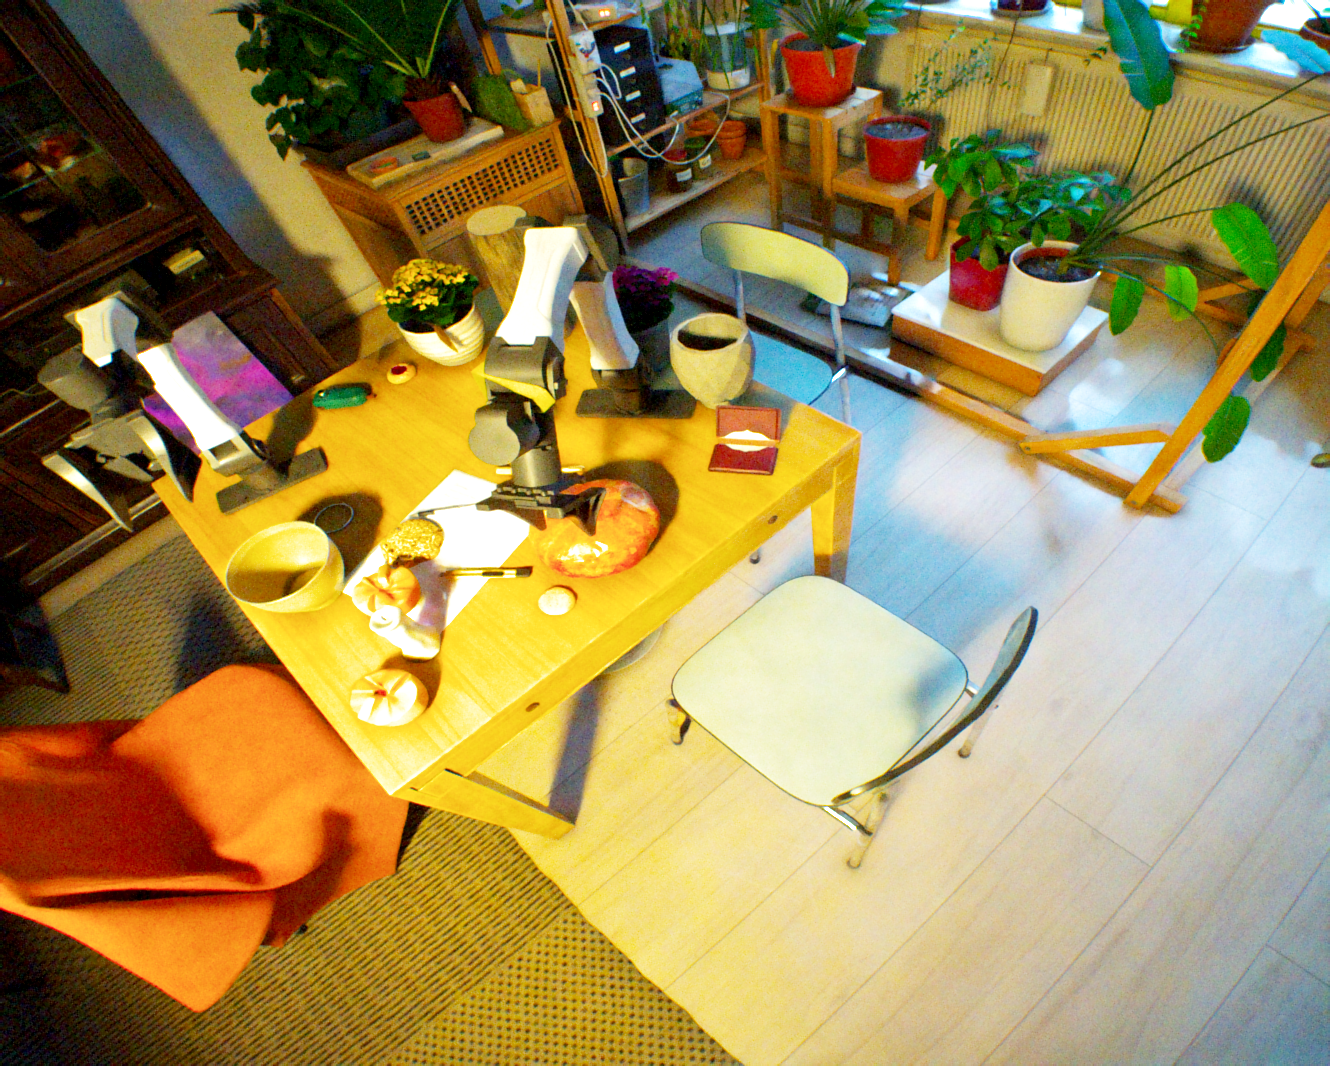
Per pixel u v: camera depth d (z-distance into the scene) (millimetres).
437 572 1092
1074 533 1783
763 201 2961
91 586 2154
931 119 2569
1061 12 2029
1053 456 1936
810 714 1153
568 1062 1233
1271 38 1286
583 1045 1249
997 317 2123
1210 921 1221
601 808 1534
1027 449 1923
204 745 1253
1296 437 1860
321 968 1389
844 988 1257
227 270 2094
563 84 2193
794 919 1345
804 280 1499
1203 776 1384
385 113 2191
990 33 2230
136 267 2184
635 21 2770
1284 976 1139
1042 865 1335
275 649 1046
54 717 1862
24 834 952
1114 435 1674
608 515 991
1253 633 1550
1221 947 1190
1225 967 1168
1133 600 1648
